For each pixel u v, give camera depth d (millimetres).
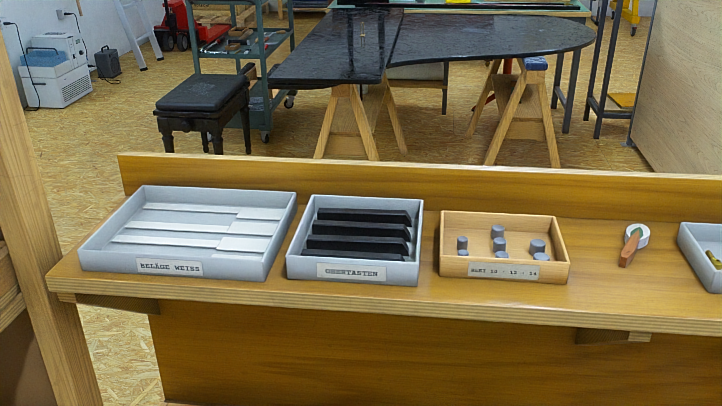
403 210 617
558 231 568
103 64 5211
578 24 3370
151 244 591
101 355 2170
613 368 710
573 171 618
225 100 3230
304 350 754
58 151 3841
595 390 728
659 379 709
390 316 714
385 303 519
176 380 804
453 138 3978
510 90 3425
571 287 527
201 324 754
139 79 5249
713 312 495
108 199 3248
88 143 3956
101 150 3850
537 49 2878
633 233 585
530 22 3429
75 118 4383
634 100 3982
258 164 651
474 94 4797
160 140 3992
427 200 646
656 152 3345
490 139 3957
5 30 4380
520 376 732
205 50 3753
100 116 4417
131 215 639
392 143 3911
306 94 4835
